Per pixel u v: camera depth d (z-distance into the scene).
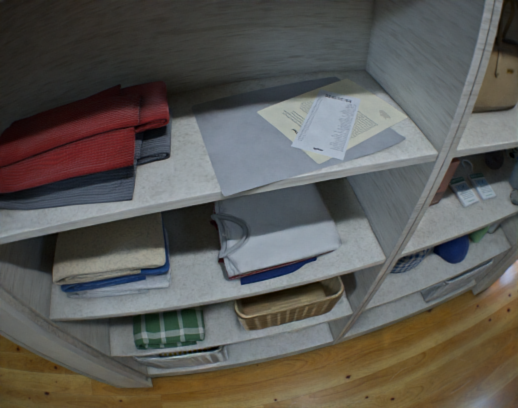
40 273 0.607
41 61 0.413
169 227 0.752
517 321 1.195
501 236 1.076
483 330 1.216
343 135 0.447
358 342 1.286
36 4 0.328
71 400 1.083
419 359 1.190
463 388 1.044
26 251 0.566
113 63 0.469
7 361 1.150
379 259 0.672
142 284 0.623
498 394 0.963
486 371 1.068
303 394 1.153
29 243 0.586
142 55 0.475
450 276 0.994
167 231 0.745
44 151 0.374
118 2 0.387
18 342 0.585
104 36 0.425
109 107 0.413
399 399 1.081
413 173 0.510
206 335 0.926
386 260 0.673
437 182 0.479
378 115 0.481
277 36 0.504
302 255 0.629
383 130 0.456
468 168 0.844
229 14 0.455
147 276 0.635
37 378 1.125
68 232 0.609
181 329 0.886
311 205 0.714
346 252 0.689
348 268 0.664
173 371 1.161
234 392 1.171
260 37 0.500
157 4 0.411
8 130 0.393
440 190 0.712
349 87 0.537
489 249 1.044
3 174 0.360
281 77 0.565
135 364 1.053
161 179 0.408
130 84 0.511
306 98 0.513
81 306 0.616
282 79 0.559
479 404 0.963
